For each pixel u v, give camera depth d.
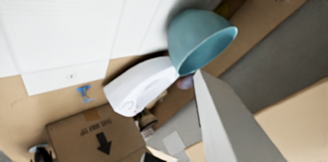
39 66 0.321
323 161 0.320
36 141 0.602
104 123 0.612
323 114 0.293
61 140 0.529
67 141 0.534
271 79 0.598
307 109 0.308
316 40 0.487
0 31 0.232
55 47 0.305
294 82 0.550
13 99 0.361
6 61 0.275
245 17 0.587
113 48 0.397
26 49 0.277
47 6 0.239
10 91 0.338
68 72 0.381
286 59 0.551
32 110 0.432
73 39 0.312
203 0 0.433
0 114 0.379
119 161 0.564
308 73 0.518
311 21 0.486
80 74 0.411
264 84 0.619
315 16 0.477
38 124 0.509
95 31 0.324
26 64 0.301
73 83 0.426
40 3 0.230
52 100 0.444
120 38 0.381
